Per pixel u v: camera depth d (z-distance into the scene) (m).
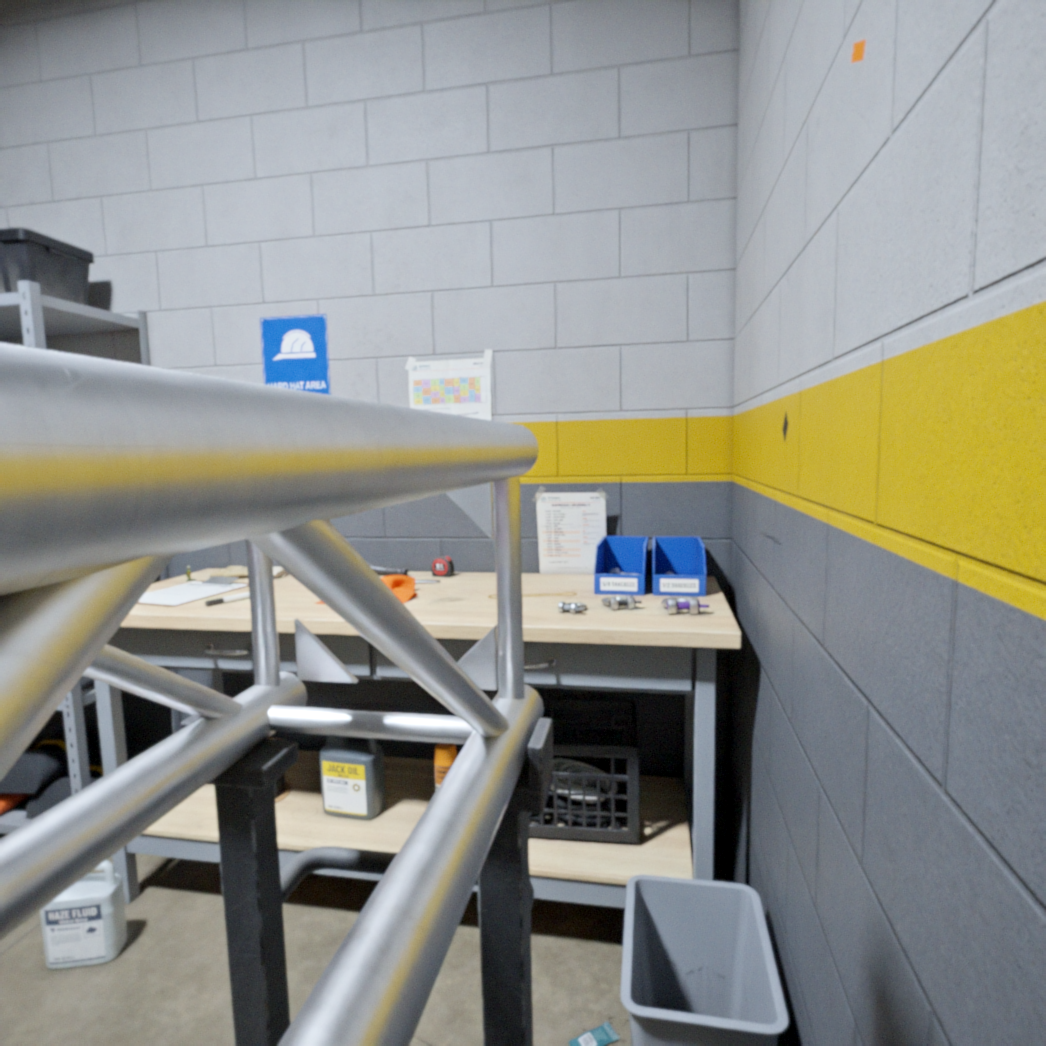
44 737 2.702
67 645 0.137
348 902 1.958
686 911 1.433
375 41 2.115
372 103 2.140
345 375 2.267
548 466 2.168
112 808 0.459
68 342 2.463
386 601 0.301
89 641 0.143
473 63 2.065
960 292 0.536
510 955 0.584
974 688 0.512
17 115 2.394
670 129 1.977
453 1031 1.515
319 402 0.233
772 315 1.374
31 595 0.137
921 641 0.612
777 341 1.319
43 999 1.631
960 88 0.536
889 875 0.694
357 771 1.923
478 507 0.637
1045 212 0.420
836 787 0.894
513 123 2.062
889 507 0.695
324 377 2.281
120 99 2.309
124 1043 1.504
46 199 2.411
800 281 1.115
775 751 1.337
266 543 0.227
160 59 2.263
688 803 2.066
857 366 0.804
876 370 0.736
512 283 2.121
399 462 0.283
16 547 0.116
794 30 1.164
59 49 2.331
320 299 2.252
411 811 1.987
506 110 2.062
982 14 0.500
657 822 1.899
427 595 1.917
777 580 1.317
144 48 2.269
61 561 0.129
